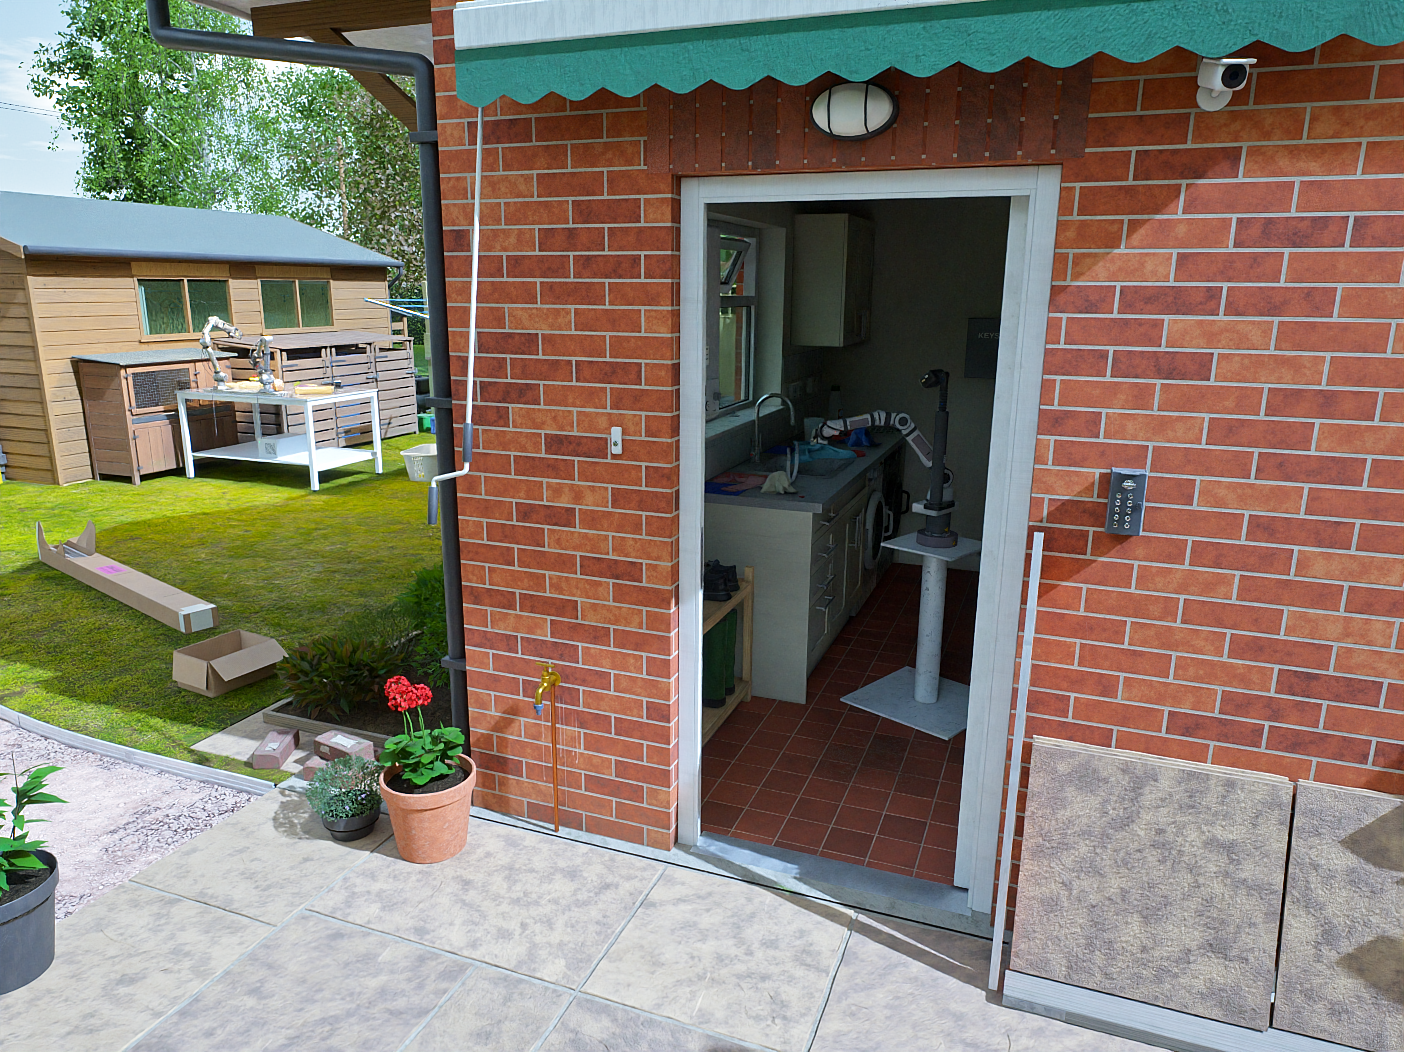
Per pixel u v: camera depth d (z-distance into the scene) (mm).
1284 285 2146
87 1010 2414
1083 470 2387
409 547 6656
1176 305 2232
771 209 4979
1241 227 2151
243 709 4119
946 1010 2441
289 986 2503
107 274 8762
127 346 9018
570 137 2681
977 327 5813
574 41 2405
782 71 2239
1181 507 2324
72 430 8597
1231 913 2348
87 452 8755
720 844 3142
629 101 2597
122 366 8382
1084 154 2231
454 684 3323
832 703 4227
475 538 3107
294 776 3563
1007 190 2362
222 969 2566
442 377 3064
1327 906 2298
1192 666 2397
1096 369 2324
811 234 5352
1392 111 2007
